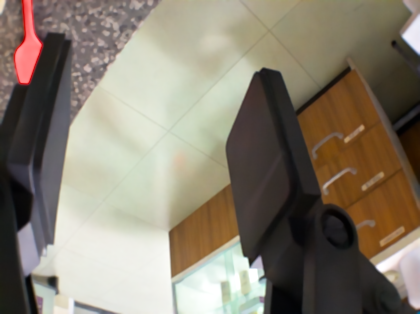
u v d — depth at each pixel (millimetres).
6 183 55
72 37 256
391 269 1040
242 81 1424
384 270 1030
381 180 1081
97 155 1613
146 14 254
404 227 964
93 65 278
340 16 1242
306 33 1289
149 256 2353
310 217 81
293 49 1337
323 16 1238
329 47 1343
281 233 81
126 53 1258
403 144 1616
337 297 64
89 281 2561
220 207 1872
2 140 66
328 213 78
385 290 72
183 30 1226
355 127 1230
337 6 1210
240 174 103
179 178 1807
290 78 1439
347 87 1315
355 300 64
